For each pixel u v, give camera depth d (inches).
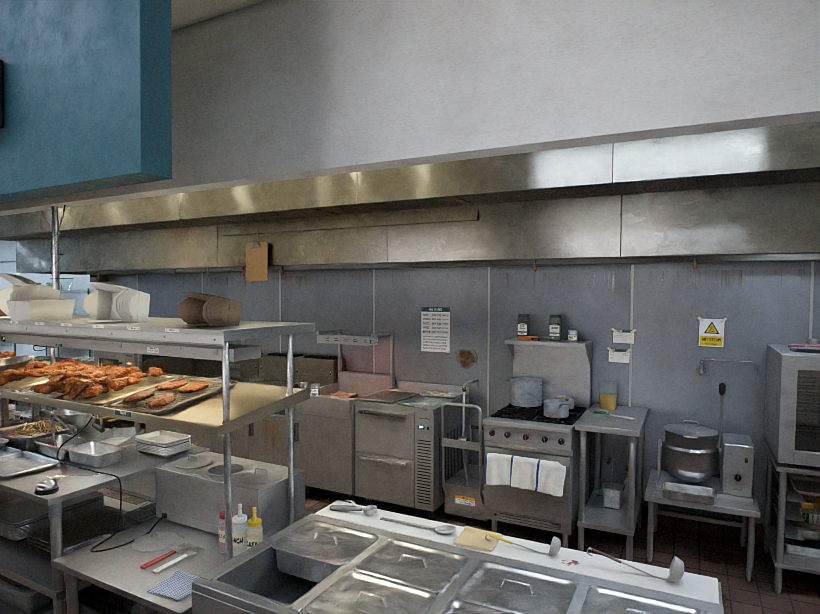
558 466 141.23
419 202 141.18
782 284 146.27
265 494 87.63
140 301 93.89
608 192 125.96
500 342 183.32
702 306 155.38
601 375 168.82
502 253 141.39
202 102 96.26
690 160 106.87
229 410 78.76
